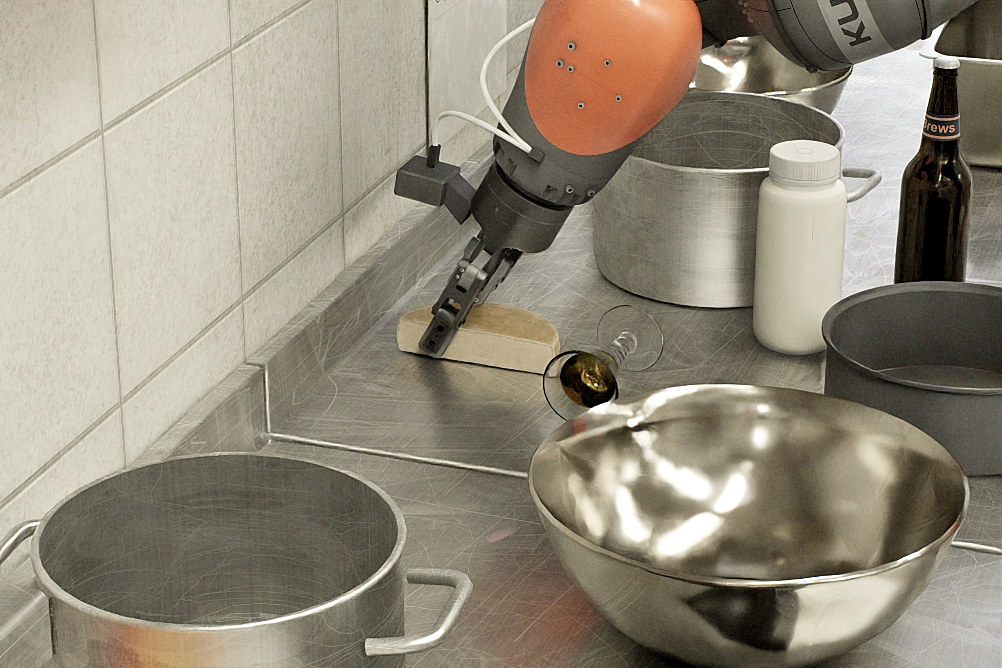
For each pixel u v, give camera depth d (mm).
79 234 1578
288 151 1888
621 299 2106
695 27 1816
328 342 1947
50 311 1555
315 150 1940
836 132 2146
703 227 2054
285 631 1227
